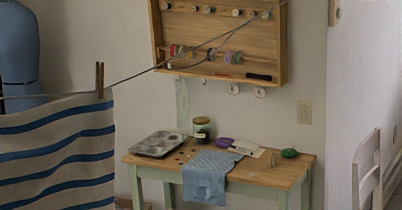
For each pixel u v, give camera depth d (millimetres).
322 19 2983
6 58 3182
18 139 1232
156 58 3248
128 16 3292
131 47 3360
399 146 4874
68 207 1386
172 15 3205
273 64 3143
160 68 3280
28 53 3207
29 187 1268
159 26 3227
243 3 3064
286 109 3228
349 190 3790
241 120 3334
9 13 3137
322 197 3371
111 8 3303
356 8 3346
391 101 4398
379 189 3282
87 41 3429
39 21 3472
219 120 3375
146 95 3452
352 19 3314
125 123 3570
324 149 3253
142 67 3389
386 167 4585
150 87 3424
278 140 3314
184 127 3460
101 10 3326
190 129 3453
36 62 3274
